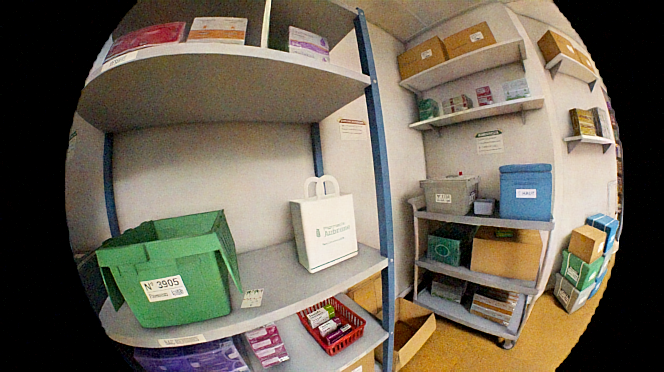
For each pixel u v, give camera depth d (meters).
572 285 0.498
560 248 0.761
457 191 0.891
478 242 0.827
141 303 0.175
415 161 1.450
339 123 0.979
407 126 1.390
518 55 0.666
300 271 0.509
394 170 1.271
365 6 0.984
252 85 0.415
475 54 0.801
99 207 0.284
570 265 0.592
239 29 0.340
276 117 0.699
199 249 0.261
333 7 0.438
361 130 1.078
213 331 0.243
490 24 0.773
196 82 0.320
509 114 0.905
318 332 0.603
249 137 0.697
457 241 0.931
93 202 0.258
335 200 0.546
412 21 1.132
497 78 0.904
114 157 0.340
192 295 0.254
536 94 0.702
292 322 0.666
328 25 0.530
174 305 0.225
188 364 0.224
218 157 0.623
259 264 0.561
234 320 0.284
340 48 0.983
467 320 0.808
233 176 0.662
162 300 0.210
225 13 0.351
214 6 0.300
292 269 0.523
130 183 0.397
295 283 0.442
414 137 1.451
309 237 0.492
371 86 0.505
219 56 0.264
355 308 0.746
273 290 0.408
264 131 0.736
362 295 1.026
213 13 0.328
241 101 0.492
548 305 0.648
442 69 1.046
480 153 1.139
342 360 0.460
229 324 0.269
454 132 1.285
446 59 1.000
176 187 0.522
